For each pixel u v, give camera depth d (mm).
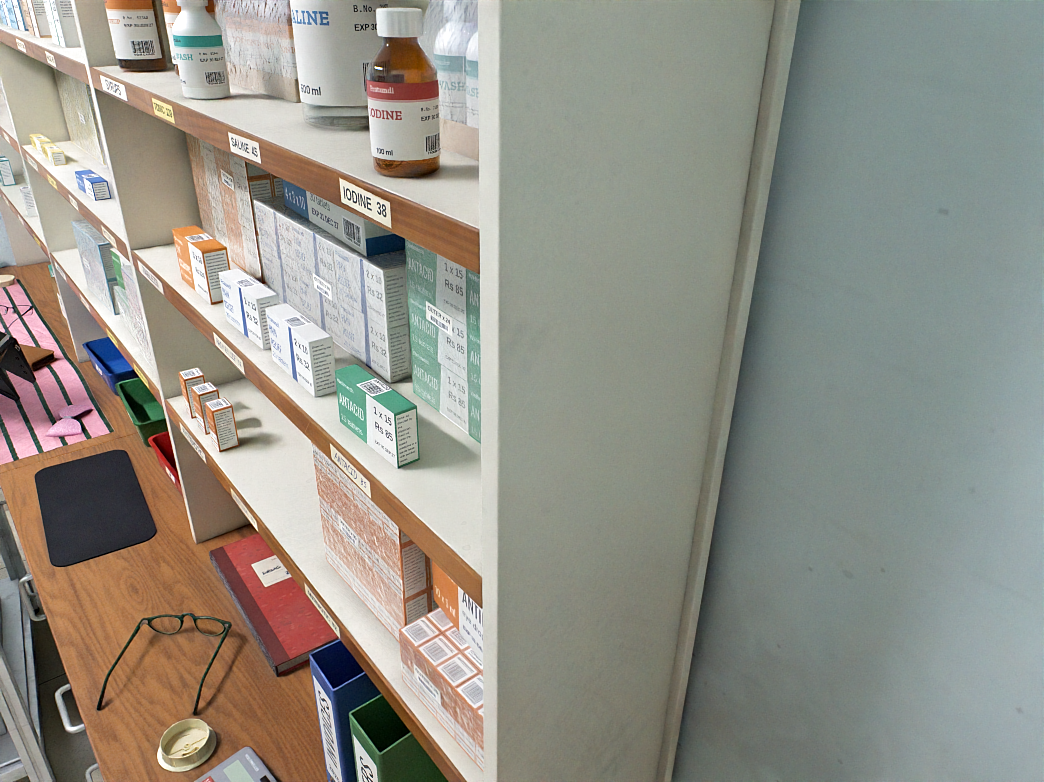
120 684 1097
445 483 627
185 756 978
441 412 722
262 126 663
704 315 535
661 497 591
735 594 673
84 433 1671
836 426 546
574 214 426
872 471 533
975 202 435
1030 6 389
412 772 768
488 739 592
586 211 430
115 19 932
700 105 454
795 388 564
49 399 1796
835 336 527
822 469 565
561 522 526
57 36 1224
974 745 531
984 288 443
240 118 694
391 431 631
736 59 457
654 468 570
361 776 789
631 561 600
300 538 938
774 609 642
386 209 484
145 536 1374
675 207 474
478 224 424
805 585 608
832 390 540
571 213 424
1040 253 416
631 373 510
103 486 1501
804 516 590
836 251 509
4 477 1527
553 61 379
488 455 471
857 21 457
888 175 468
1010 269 430
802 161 510
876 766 603
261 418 1181
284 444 1119
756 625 663
